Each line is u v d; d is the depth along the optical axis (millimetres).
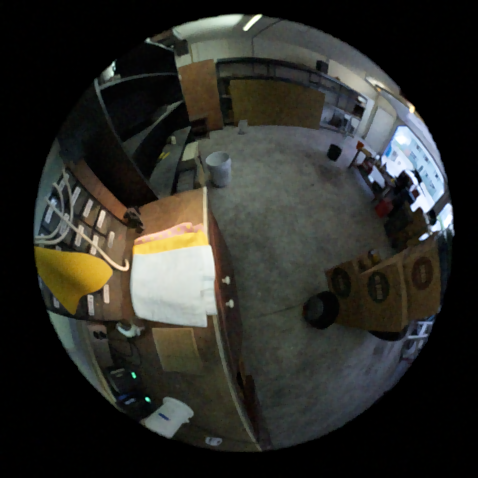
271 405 557
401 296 270
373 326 437
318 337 914
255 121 2457
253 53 977
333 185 1683
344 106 2027
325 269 1201
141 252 360
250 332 1003
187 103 1697
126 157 288
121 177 345
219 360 253
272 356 882
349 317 747
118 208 389
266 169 1809
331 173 1803
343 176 1789
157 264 347
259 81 1542
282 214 1483
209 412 139
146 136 386
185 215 441
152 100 633
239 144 2146
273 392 665
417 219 670
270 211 1504
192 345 264
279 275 1212
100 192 272
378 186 1472
